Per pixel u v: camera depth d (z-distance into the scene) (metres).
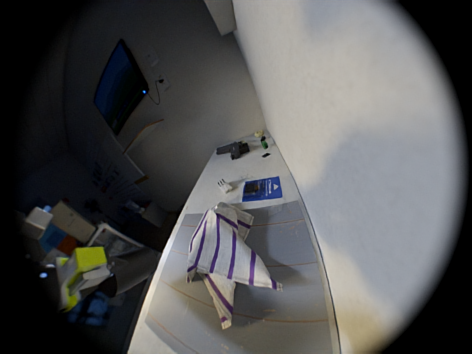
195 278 0.147
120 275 0.075
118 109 0.514
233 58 0.407
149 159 0.937
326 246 0.100
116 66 0.317
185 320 0.082
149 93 0.528
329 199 0.091
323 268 0.097
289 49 0.066
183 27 0.286
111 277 0.065
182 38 0.327
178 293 0.125
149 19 0.217
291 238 0.154
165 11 0.206
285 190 0.245
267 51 0.115
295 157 0.198
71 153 1.098
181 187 1.169
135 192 1.494
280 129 0.263
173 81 0.489
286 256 0.135
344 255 0.059
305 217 0.173
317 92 0.064
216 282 0.130
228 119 0.639
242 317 0.080
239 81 0.487
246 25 0.124
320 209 0.117
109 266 0.058
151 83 0.485
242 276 0.127
